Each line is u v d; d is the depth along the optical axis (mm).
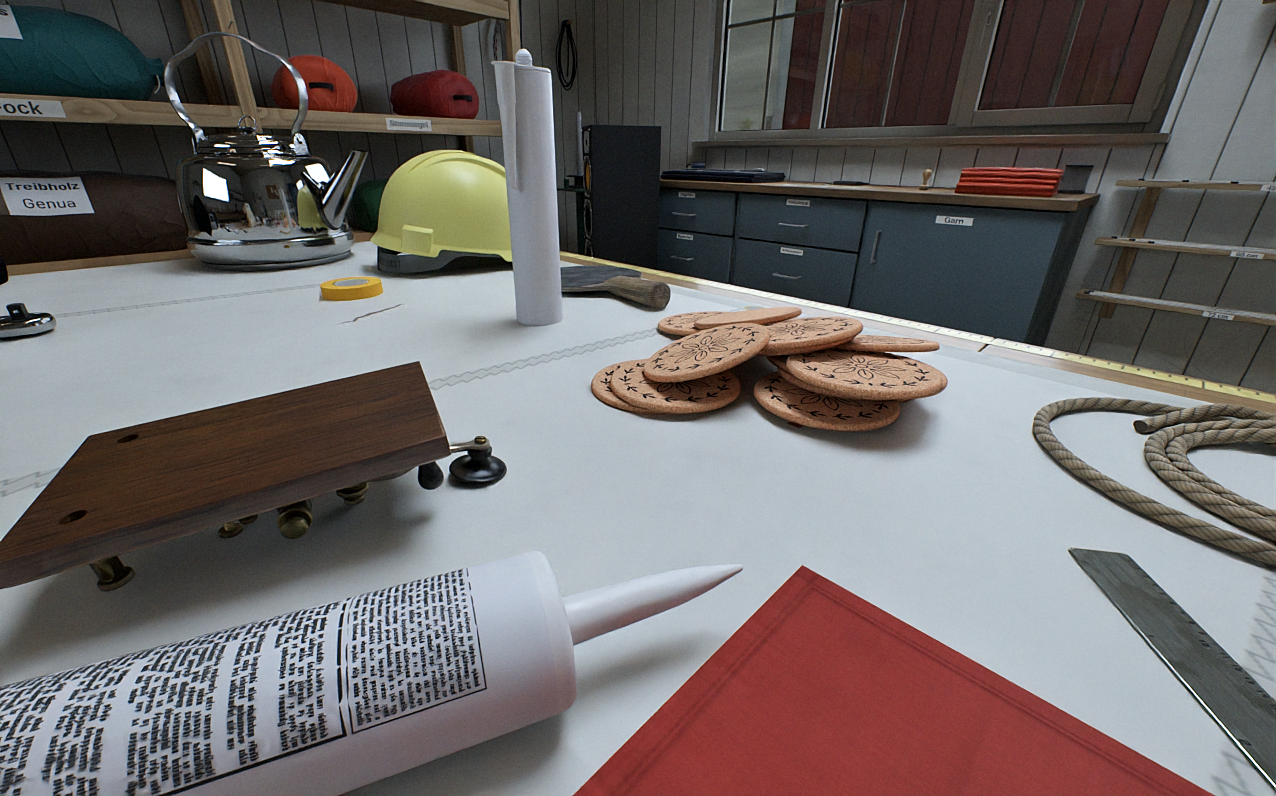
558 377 430
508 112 466
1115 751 161
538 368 448
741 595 218
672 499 279
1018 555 241
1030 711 172
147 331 533
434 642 142
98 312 595
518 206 512
